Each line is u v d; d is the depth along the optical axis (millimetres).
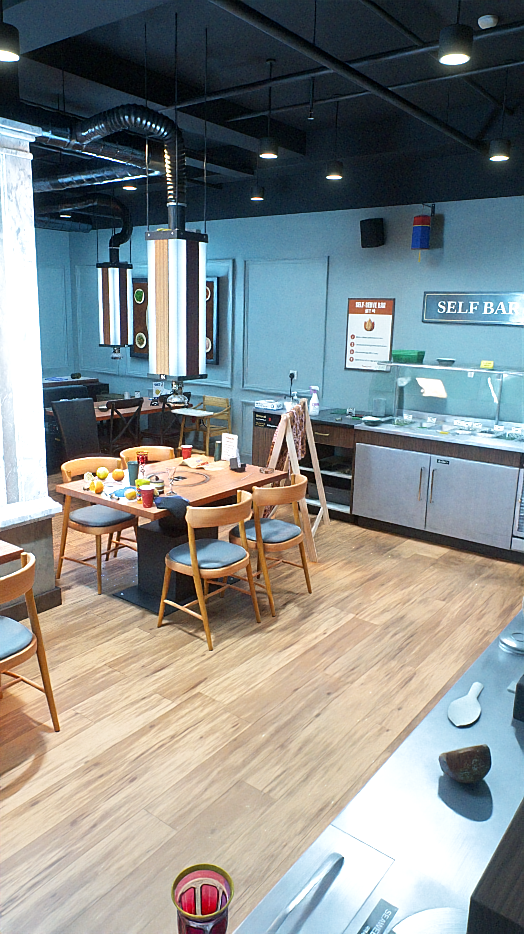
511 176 5145
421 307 5758
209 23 3590
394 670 3414
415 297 5776
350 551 5091
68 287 8551
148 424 8072
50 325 8425
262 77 4407
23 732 2850
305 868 1094
